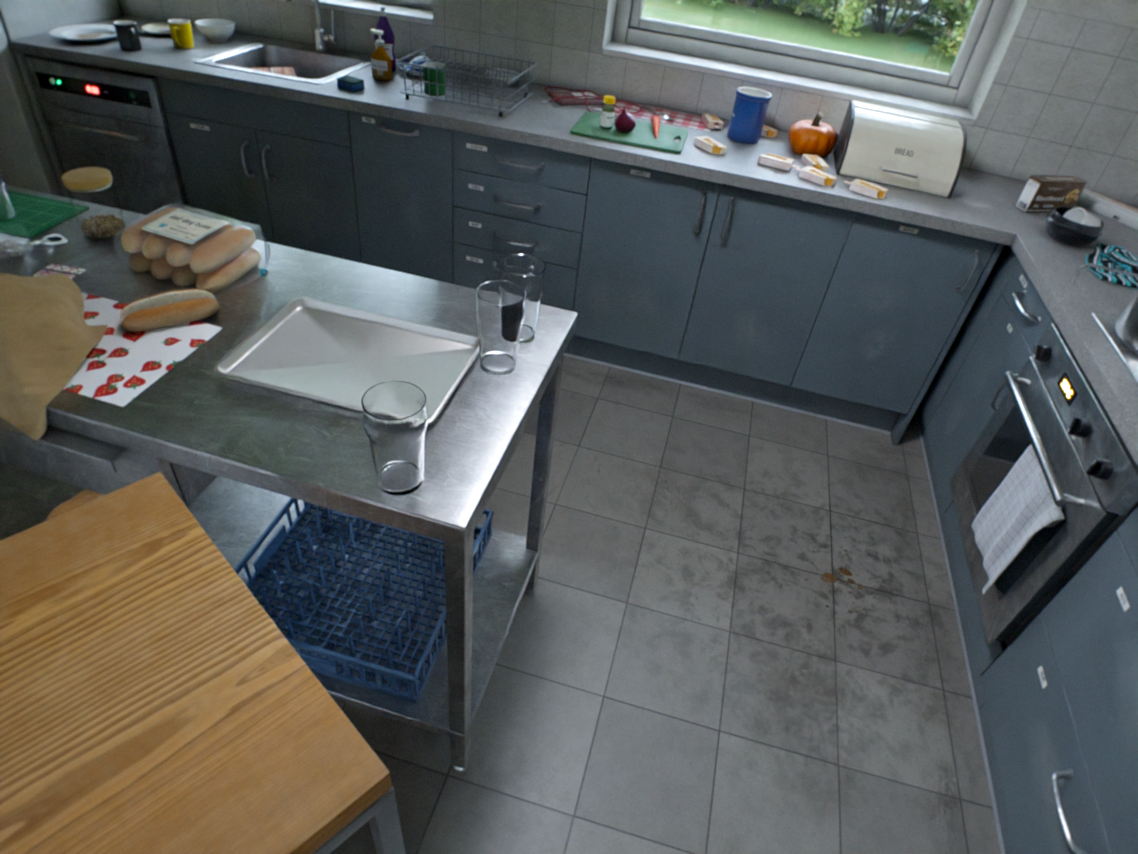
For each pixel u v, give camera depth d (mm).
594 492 2278
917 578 2141
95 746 586
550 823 1483
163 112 2574
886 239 2191
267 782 582
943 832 1549
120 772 573
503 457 1066
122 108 2587
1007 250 2169
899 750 1695
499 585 1712
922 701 1808
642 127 2382
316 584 1641
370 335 1263
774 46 2586
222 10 2852
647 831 1491
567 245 2494
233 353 1152
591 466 2373
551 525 2147
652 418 2614
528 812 1495
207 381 1115
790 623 1959
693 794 1563
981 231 2062
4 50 2498
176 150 2666
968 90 2491
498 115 2345
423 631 1574
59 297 1103
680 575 2051
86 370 1101
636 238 2410
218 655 666
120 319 1185
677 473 2394
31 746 579
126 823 544
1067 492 1469
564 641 1836
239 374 1135
